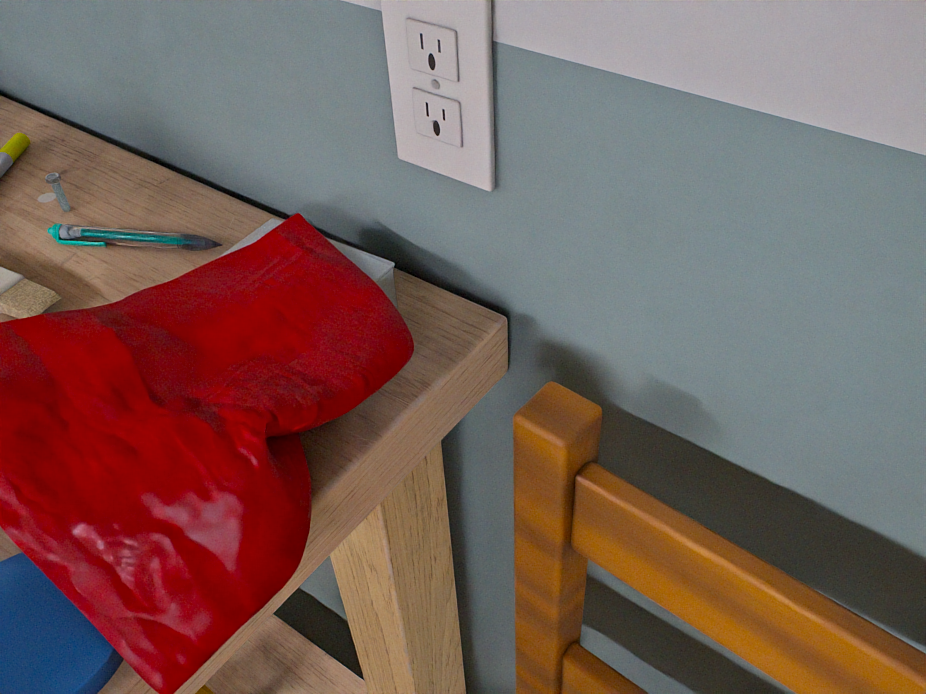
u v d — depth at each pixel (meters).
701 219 0.414
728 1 0.344
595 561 0.483
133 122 0.685
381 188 0.546
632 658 0.714
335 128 0.538
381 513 0.564
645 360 0.495
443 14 0.426
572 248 0.477
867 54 0.324
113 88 0.672
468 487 0.709
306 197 0.602
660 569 0.444
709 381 0.474
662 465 0.542
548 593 0.526
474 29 0.420
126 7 0.597
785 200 0.381
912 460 0.423
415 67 0.456
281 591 0.431
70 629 0.364
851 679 0.391
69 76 0.703
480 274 0.538
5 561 0.391
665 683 0.706
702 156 0.393
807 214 0.379
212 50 0.567
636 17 0.372
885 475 0.439
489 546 0.749
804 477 0.474
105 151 0.693
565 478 0.443
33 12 0.677
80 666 0.352
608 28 0.383
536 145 0.448
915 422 0.409
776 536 0.517
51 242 0.599
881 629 0.379
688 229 0.422
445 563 0.689
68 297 0.553
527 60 0.420
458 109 0.456
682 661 0.669
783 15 0.334
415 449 0.493
